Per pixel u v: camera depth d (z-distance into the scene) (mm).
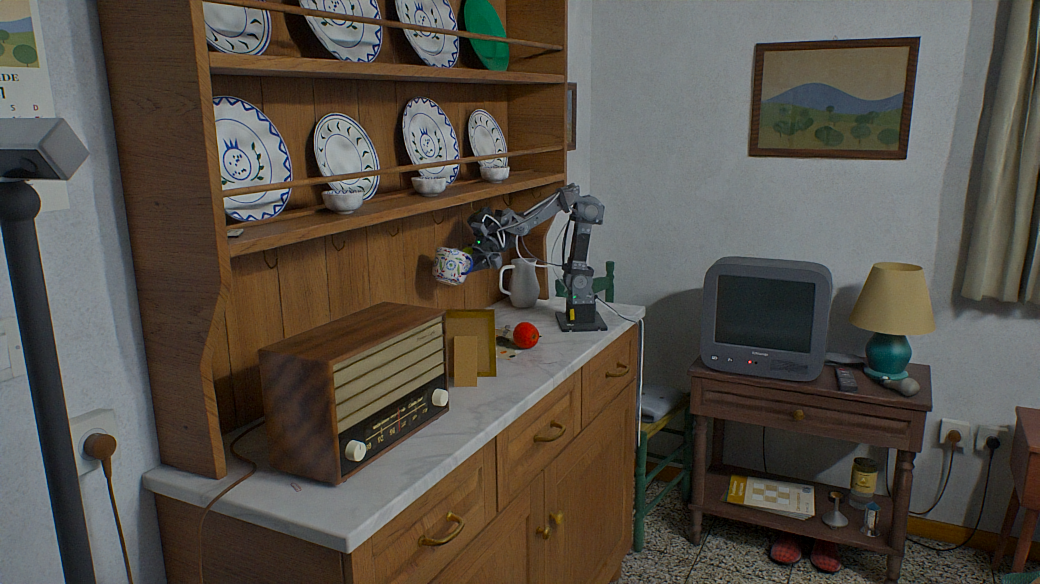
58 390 488
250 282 1478
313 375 1213
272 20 1460
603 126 2974
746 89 2704
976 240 2386
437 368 1496
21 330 472
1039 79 2233
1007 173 2338
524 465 1696
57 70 1118
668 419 2754
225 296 1196
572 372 1854
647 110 2881
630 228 3019
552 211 2062
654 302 3044
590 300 2132
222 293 1186
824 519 2573
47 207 1119
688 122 2822
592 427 2072
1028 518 2245
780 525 2564
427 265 2032
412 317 1435
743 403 2516
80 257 1180
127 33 1142
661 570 2592
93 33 1161
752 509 2660
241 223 1329
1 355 1061
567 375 1826
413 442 1424
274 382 1258
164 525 1350
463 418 1530
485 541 1557
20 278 463
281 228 1322
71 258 1167
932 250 2552
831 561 2568
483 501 1533
